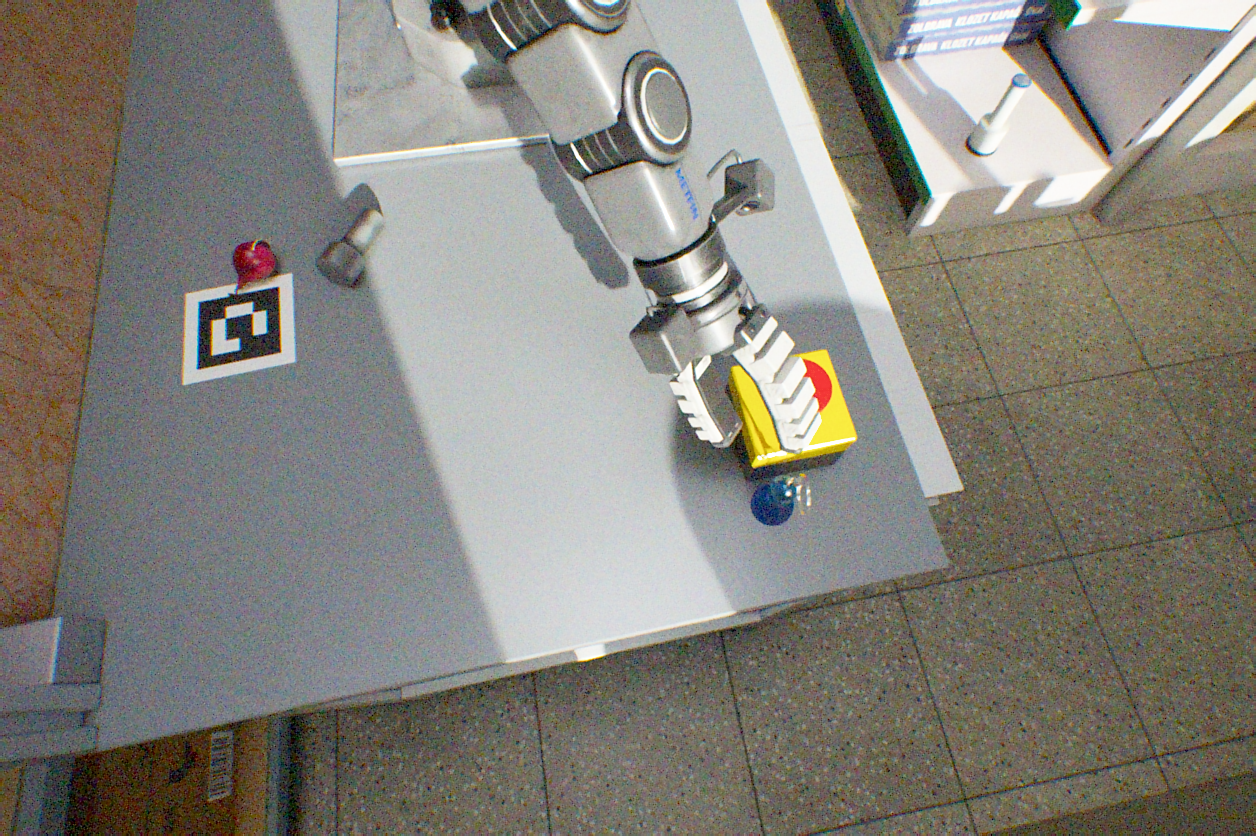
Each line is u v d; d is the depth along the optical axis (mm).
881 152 1502
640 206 275
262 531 439
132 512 444
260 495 448
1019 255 1404
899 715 1059
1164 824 887
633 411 472
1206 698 1067
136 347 493
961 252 1407
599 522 441
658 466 456
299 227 535
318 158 564
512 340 494
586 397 476
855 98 1582
